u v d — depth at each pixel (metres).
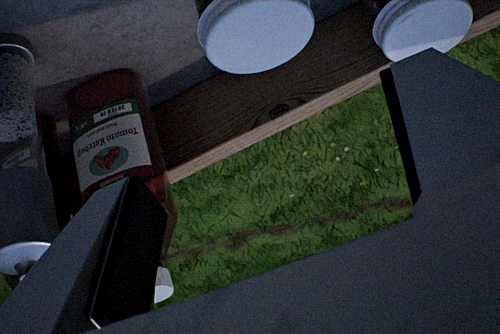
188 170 0.600
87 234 0.099
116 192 0.108
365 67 0.551
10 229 0.407
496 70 3.175
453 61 0.089
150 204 0.111
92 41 0.527
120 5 0.502
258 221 3.944
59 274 0.091
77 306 0.085
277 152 3.338
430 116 0.079
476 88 0.079
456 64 0.088
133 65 0.567
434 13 0.453
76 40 0.520
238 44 0.425
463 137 0.071
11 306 0.090
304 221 4.129
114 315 0.089
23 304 0.089
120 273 0.094
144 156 0.522
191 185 3.354
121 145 0.526
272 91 0.579
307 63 0.575
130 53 0.553
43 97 0.567
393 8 0.453
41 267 0.097
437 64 0.091
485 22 0.530
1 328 0.085
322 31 0.581
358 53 0.559
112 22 0.515
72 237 0.101
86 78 0.563
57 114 0.592
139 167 0.516
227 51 0.428
